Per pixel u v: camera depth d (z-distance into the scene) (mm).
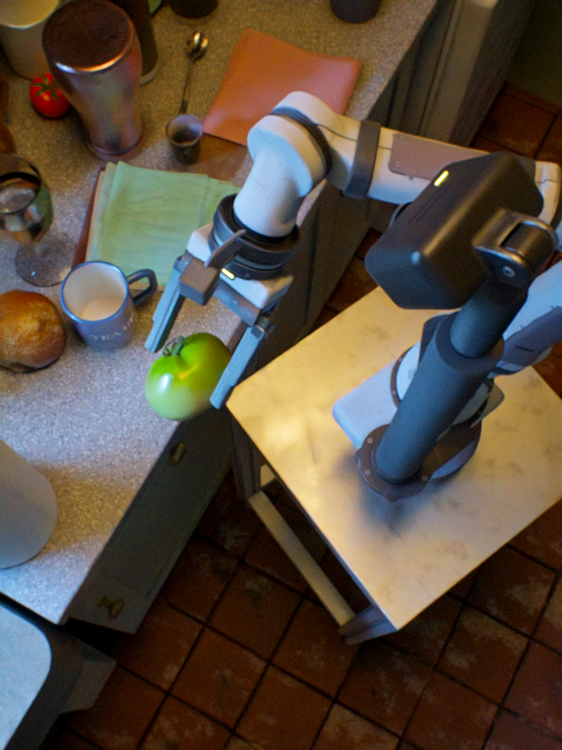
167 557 1674
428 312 1276
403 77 1479
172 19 1243
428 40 1472
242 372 740
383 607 1140
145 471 1032
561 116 2285
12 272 1111
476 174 520
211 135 1183
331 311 2094
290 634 1848
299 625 1854
